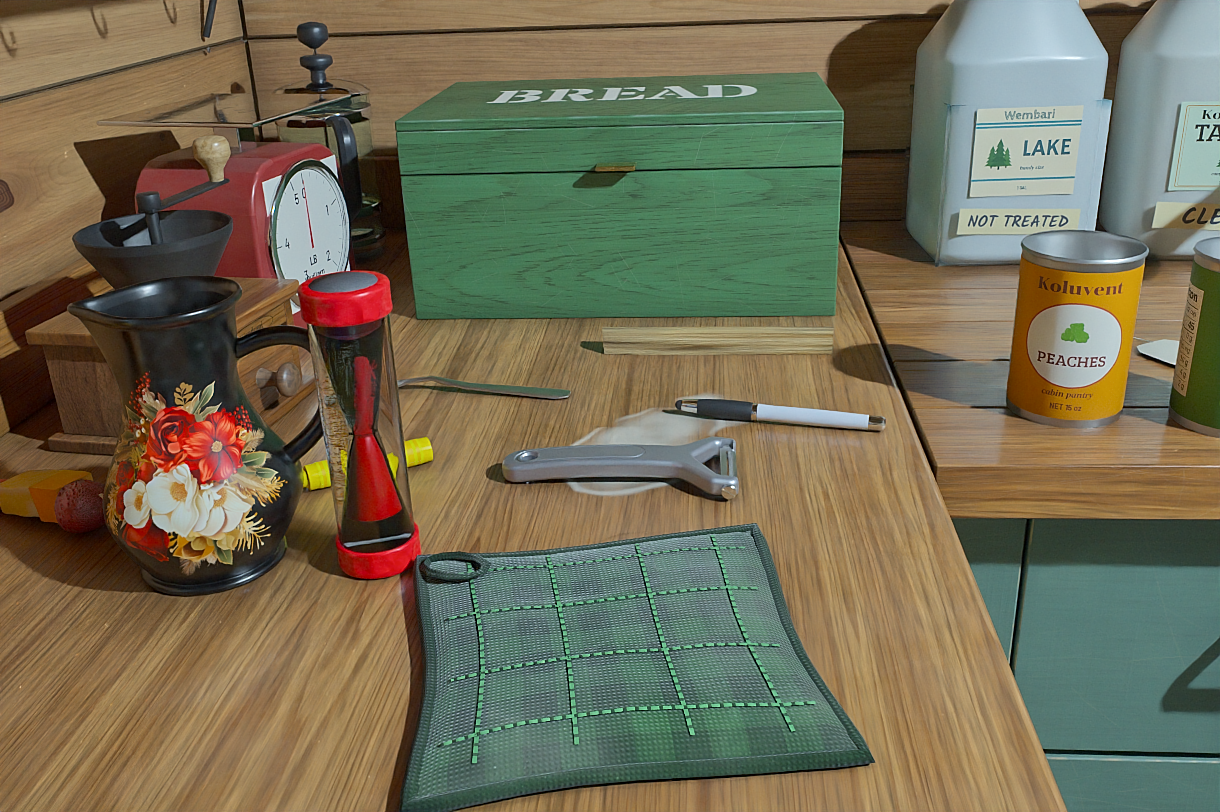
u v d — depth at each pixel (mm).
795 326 929
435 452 731
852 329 917
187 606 573
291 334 572
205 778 455
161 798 445
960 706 479
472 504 663
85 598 583
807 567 585
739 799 433
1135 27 1078
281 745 472
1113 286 691
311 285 543
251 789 448
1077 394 719
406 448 703
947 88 1010
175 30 1074
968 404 770
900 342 886
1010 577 749
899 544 603
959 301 973
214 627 555
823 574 579
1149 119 1017
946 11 1059
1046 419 733
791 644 513
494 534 629
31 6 847
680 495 664
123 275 716
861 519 630
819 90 985
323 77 1110
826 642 525
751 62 1201
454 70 1229
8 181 818
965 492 694
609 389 819
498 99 1004
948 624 534
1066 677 776
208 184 801
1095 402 721
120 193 973
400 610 562
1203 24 982
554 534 627
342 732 478
